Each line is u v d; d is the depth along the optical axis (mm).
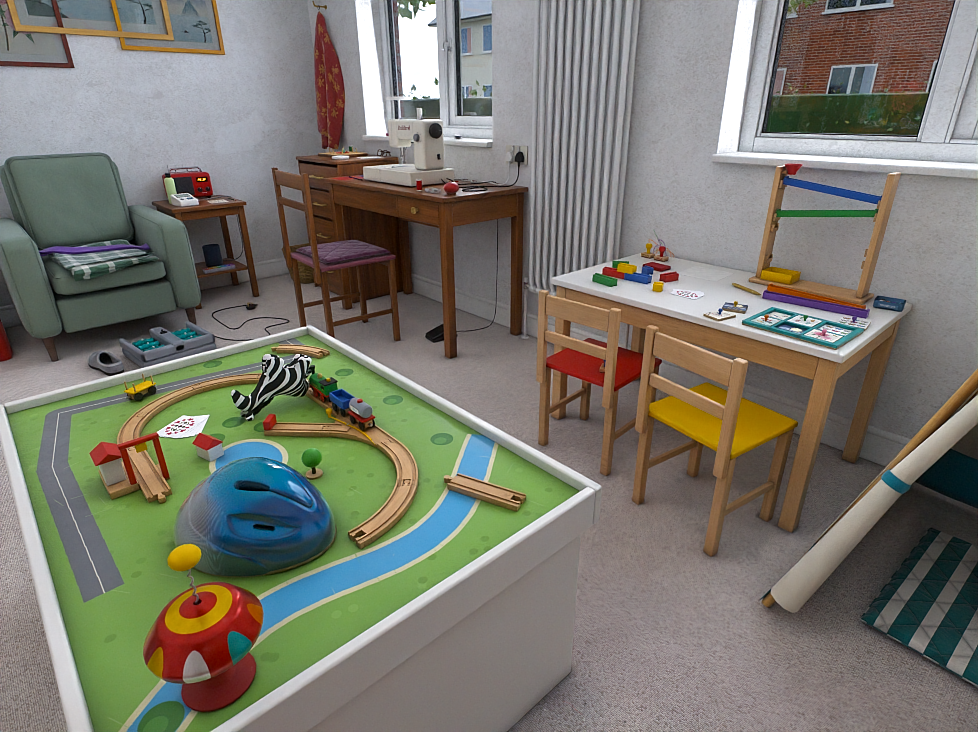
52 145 3116
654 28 2102
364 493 1059
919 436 1166
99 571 884
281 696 671
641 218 2364
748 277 2006
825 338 1446
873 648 1278
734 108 2051
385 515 983
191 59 3429
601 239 2429
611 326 1657
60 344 2969
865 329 1524
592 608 1385
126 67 3232
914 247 1705
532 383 2513
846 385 1954
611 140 2269
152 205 3518
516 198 2744
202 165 3638
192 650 626
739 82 2021
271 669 728
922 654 1245
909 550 1558
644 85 2193
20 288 2548
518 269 2896
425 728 918
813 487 1817
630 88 2187
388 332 3096
